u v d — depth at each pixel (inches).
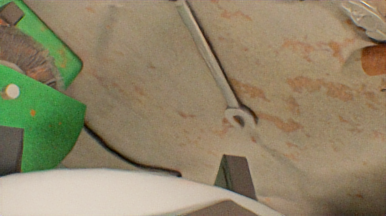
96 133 39.52
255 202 3.71
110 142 39.51
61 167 66.54
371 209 30.87
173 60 29.59
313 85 26.07
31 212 3.11
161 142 36.23
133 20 28.76
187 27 26.74
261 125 30.07
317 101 26.72
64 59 32.66
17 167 4.31
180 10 26.13
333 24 22.99
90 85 35.27
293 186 32.81
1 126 4.55
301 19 23.59
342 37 23.26
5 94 26.63
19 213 3.11
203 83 29.80
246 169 4.75
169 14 27.18
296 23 23.88
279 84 27.10
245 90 28.61
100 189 3.30
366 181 29.32
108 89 34.62
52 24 32.41
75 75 33.05
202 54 27.63
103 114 37.13
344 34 23.10
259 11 24.37
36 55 28.91
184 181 3.58
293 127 28.94
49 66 29.22
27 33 28.68
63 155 28.34
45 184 3.32
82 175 3.43
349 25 22.65
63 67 32.58
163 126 34.72
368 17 21.02
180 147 35.57
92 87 35.33
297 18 23.66
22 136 4.50
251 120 29.50
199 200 3.40
